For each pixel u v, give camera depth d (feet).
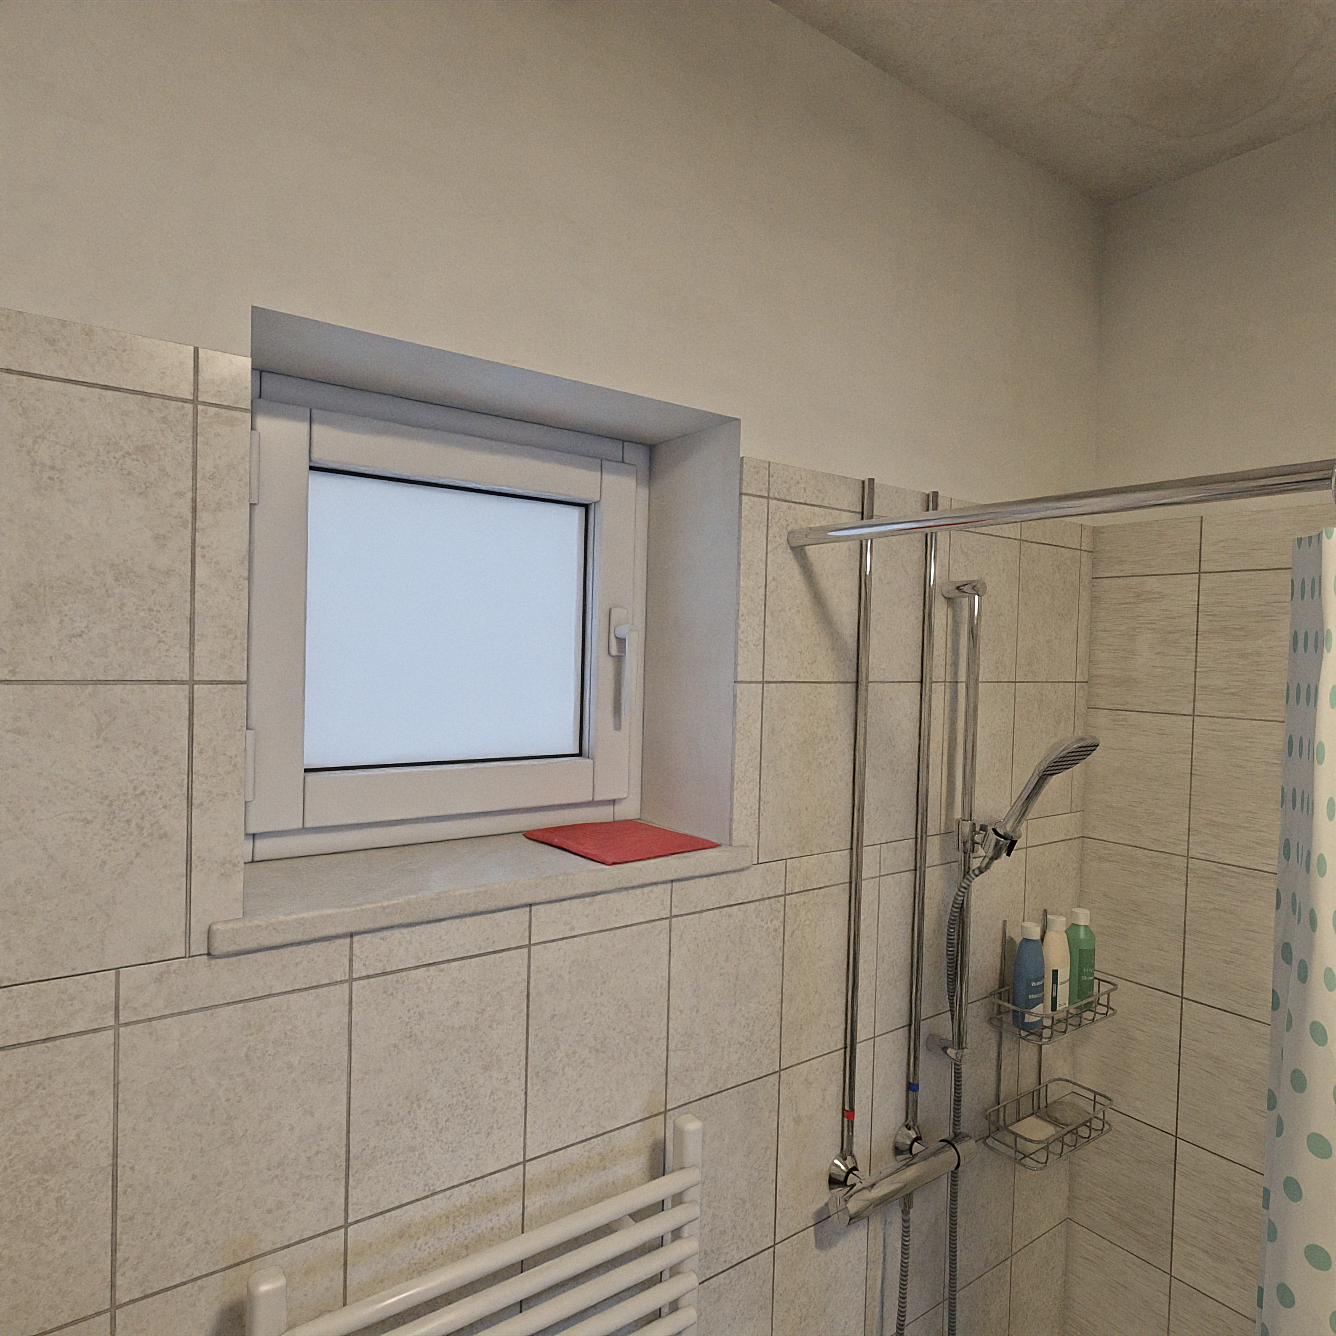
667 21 3.569
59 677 2.426
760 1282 4.089
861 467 4.339
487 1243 3.255
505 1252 2.944
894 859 4.550
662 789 4.318
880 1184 4.202
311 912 2.811
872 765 4.424
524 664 4.091
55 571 2.412
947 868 4.818
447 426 3.781
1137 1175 5.350
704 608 4.066
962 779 4.599
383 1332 3.033
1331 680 2.346
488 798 3.876
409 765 3.782
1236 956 4.927
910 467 4.557
